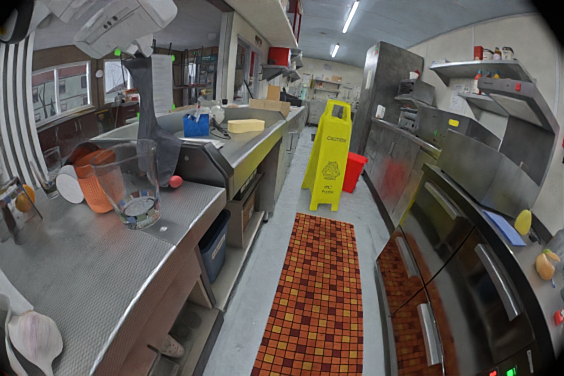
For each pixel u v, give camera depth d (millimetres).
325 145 1393
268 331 728
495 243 242
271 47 1958
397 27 1332
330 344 675
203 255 599
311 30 2330
